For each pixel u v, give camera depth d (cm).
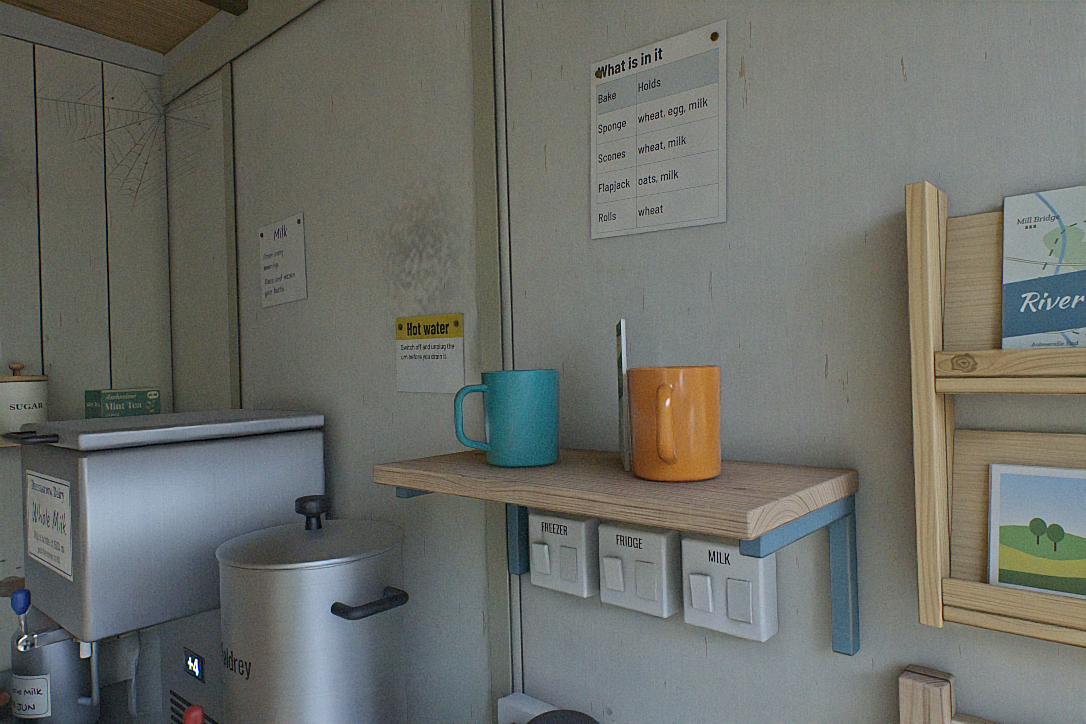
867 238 62.5
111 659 154.2
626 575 76.1
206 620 111.5
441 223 100.4
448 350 99.5
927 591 53.9
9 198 142.1
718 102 71.5
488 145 92.7
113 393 143.8
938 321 55.0
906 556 60.8
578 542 80.4
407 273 105.8
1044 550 51.4
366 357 113.1
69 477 93.7
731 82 70.8
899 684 57.7
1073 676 53.2
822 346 65.2
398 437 107.9
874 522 62.5
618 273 80.3
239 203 141.0
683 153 74.2
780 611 68.3
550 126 86.6
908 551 60.7
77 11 146.9
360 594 82.0
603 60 80.9
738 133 70.4
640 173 77.8
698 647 74.3
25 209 144.0
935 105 58.7
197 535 101.3
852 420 63.6
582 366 83.9
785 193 67.3
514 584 92.0
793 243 66.9
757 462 68.9
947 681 56.8
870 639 62.8
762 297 69.0
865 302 62.7
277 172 130.8
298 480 113.0
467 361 97.3
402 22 105.6
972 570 54.6
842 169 63.8
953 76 57.8
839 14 63.7
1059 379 48.4
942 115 58.4
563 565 81.7
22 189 143.7
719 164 71.5
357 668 81.5
